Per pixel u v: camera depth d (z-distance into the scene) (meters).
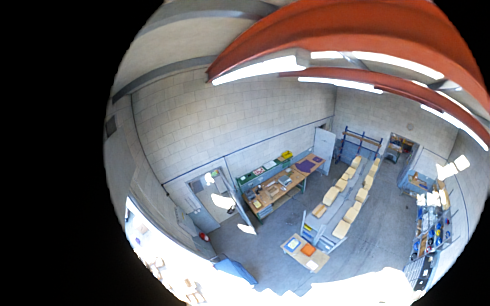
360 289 1.127
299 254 1.811
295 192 4.180
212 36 0.492
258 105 2.663
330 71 1.894
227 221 3.000
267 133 3.177
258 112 2.736
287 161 3.965
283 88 3.010
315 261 1.658
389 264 1.556
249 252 2.255
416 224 2.367
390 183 4.702
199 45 0.549
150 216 0.452
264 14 0.311
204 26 0.315
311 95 3.983
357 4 0.162
